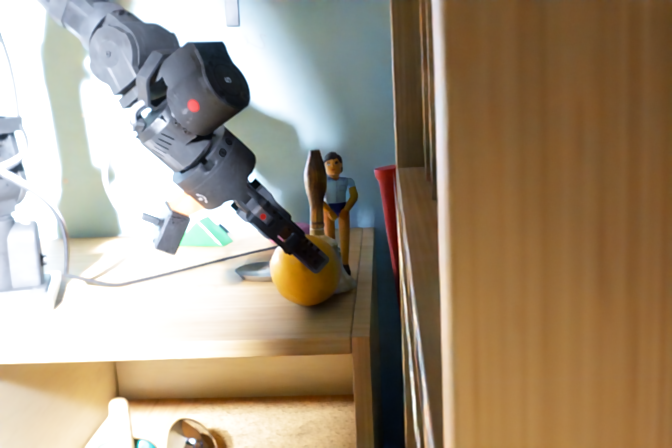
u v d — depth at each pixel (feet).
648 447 0.447
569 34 0.413
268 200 2.905
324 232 3.360
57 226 4.647
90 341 2.864
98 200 4.609
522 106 0.420
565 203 0.427
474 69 0.418
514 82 0.418
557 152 0.423
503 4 0.412
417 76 2.493
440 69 0.424
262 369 4.700
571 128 0.420
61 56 4.484
